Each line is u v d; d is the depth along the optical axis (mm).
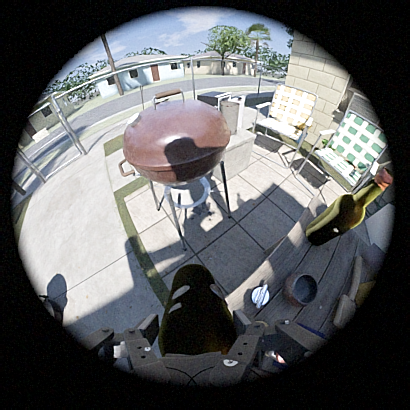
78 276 759
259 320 224
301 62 1132
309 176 1348
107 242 967
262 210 1108
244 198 1195
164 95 397
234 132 1081
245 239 964
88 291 698
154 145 370
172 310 106
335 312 179
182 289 145
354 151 859
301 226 363
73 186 1446
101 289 724
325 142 1453
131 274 818
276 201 1157
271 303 246
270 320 220
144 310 667
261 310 242
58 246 905
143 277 809
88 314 588
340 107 1160
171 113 383
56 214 1154
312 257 300
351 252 279
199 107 418
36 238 931
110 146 2019
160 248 947
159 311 669
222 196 1220
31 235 948
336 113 1206
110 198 1267
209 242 968
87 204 1231
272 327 64
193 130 377
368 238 787
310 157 1587
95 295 689
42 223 1067
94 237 991
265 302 244
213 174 1364
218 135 427
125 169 1549
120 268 840
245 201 1174
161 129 366
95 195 1308
